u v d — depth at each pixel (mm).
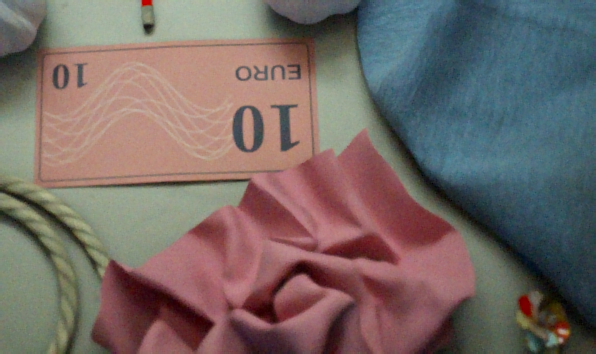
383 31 748
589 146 700
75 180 731
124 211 725
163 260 690
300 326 636
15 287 712
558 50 732
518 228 693
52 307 708
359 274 697
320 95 744
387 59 740
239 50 753
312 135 736
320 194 717
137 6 766
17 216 719
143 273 677
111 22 763
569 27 734
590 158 694
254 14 762
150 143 735
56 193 729
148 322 700
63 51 757
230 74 748
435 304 660
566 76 730
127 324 692
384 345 679
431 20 714
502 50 732
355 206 701
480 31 729
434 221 697
